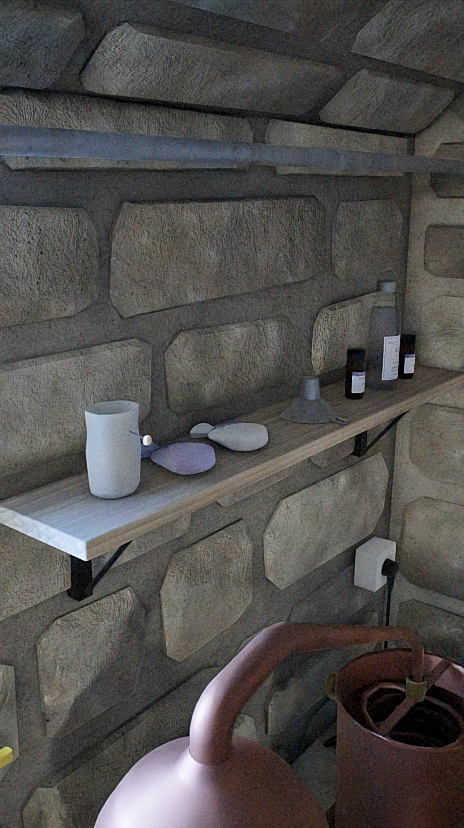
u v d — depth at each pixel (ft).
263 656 2.315
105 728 3.623
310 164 3.303
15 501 2.793
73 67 2.671
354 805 3.451
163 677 3.902
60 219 2.818
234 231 3.634
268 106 3.531
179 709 3.964
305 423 3.734
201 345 3.591
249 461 3.212
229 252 3.637
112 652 3.489
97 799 3.595
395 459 5.571
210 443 3.437
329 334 4.486
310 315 4.362
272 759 2.382
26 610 3.111
